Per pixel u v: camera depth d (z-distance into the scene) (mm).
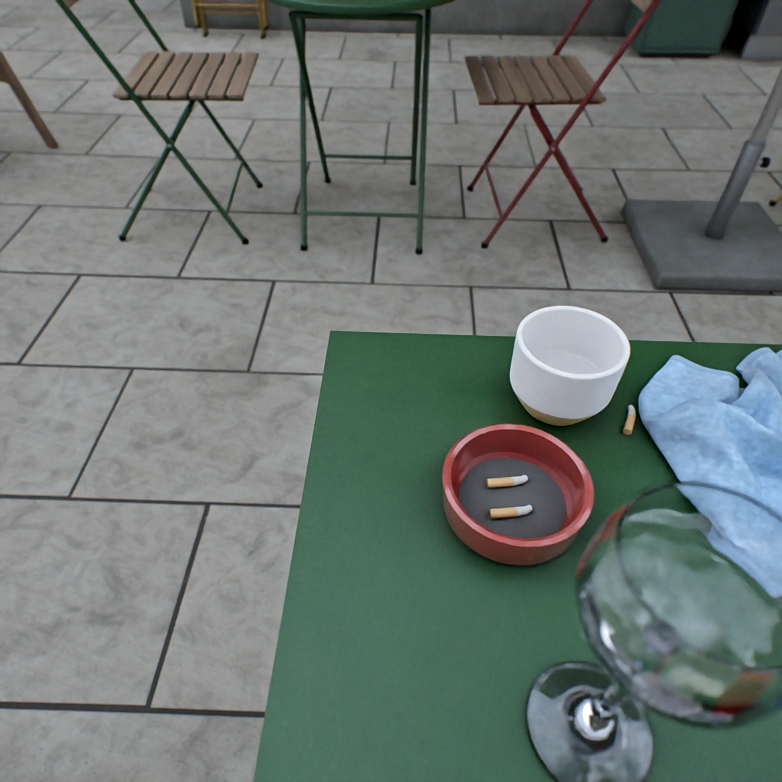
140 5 3952
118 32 3555
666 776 336
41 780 941
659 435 490
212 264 1917
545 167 2408
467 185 2296
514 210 2167
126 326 1700
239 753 966
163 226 2073
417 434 506
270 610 1128
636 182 2321
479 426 512
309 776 334
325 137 2583
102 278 1860
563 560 426
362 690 365
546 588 411
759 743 348
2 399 1501
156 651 1077
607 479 475
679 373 550
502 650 382
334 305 1774
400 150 2501
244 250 1975
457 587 411
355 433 506
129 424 1445
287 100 2870
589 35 3570
